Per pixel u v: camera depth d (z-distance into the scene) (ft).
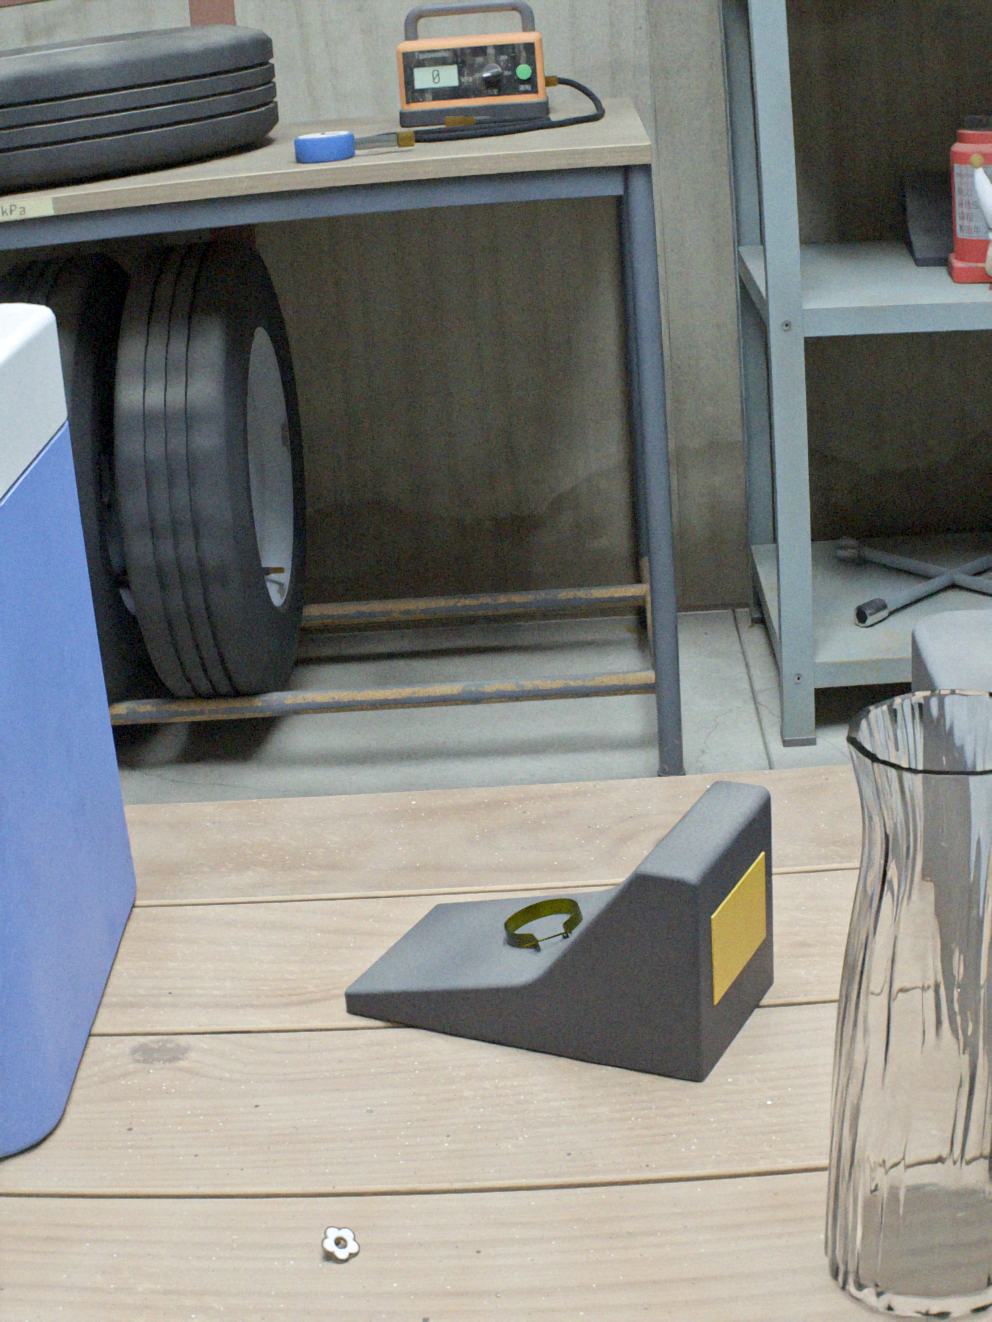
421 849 3.321
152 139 6.514
